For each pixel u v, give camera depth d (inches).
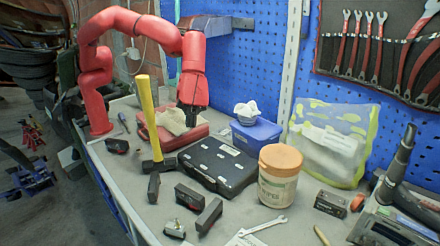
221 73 47.34
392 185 19.10
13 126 118.93
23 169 75.05
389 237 18.50
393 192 19.36
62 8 207.50
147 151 39.43
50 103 98.60
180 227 24.21
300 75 34.30
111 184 32.29
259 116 43.59
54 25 201.60
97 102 41.08
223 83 47.98
